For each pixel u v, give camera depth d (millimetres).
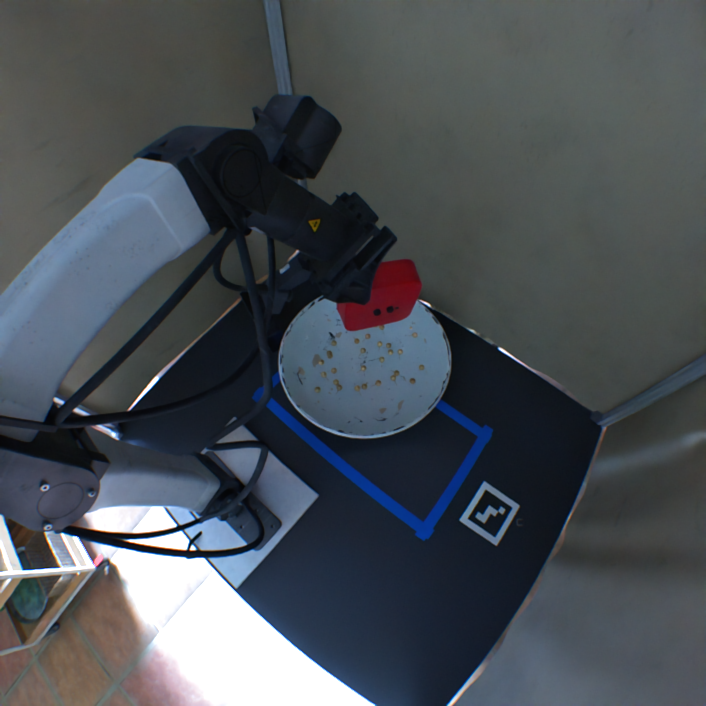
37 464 113
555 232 366
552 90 228
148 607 878
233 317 681
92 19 164
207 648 819
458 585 409
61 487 132
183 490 295
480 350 623
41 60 154
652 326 341
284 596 407
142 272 153
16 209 228
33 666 625
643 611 188
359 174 524
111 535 185
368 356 606
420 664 345
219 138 140
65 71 182
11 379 99
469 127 331
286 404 575
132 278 149
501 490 484
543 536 437
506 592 396
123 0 173
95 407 489
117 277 140
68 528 144
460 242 502
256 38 335
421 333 602
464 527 457
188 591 933
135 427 550
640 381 411
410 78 322
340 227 278
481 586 405
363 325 459
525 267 448
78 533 147
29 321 102
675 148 182
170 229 151
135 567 959
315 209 252
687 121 157
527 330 535
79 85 205
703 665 99
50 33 143
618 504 347
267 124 194
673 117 164
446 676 331
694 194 198
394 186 499
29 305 100
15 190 215
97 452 175
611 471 418
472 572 418
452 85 295
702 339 283
